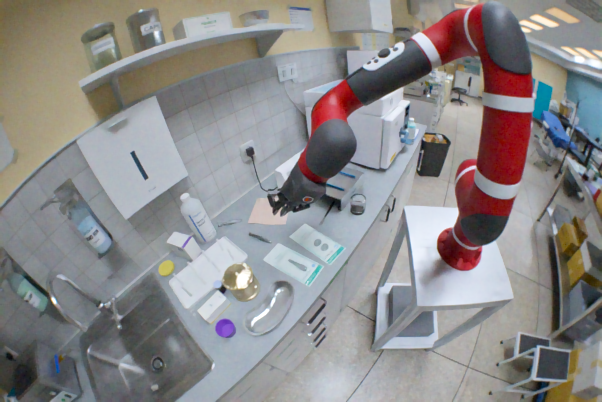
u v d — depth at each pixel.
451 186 2.086
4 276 0.212
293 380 1.029
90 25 0.297
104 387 0.375
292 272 0.684
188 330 0.554
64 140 0.393
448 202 1.912
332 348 1.160
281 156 1.181
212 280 0.697
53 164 0.378
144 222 0.707
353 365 1.041
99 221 0.554
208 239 0.833
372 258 1.336
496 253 0.556
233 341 0.524
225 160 0.912
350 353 1.109
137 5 0.373
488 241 0.323
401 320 0.649
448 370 0.809
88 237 0.479
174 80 0.613
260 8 0.705
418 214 0.804
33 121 0.282
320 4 0.931
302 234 0.804
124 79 0.478
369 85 0.389
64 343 0.445
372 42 1.535
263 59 0.842
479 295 0.473
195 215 0.747
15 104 0.206
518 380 0.459
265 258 0.745
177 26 0.453
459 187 0.428
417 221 0.778
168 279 0.722
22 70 0.181
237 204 1.010
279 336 0.524
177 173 0.652
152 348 0.648
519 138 0.187
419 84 2.178
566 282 0.574
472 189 0.330
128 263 0.688
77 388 0.295
